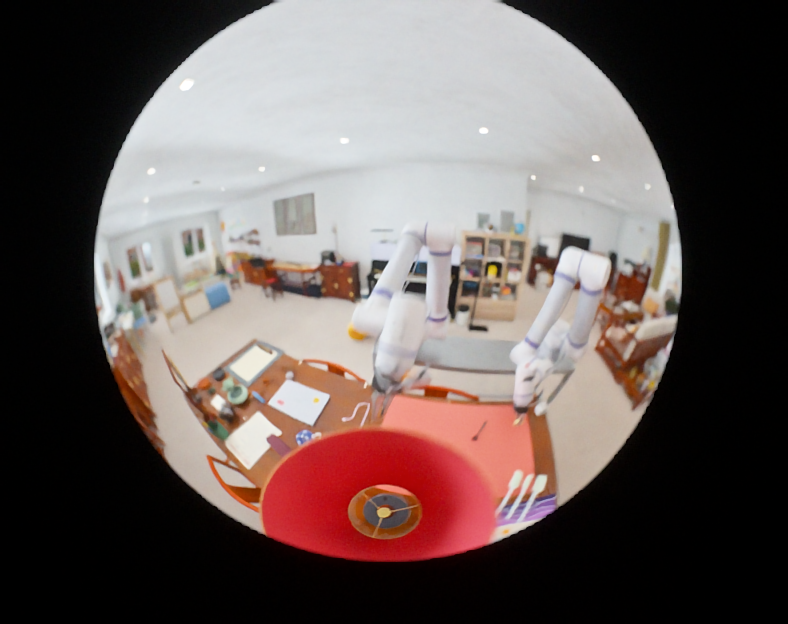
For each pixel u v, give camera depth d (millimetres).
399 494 366
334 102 879
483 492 134
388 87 755
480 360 1073
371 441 298
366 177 3169
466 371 1040
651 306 1031
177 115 309
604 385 939
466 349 1197
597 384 1023
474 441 568
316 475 228
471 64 456
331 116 1076
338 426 702
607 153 637
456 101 854
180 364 1420
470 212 2848
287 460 195
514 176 2391
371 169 3030
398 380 418
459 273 2979
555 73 264
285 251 4330
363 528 198
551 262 3930
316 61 447
